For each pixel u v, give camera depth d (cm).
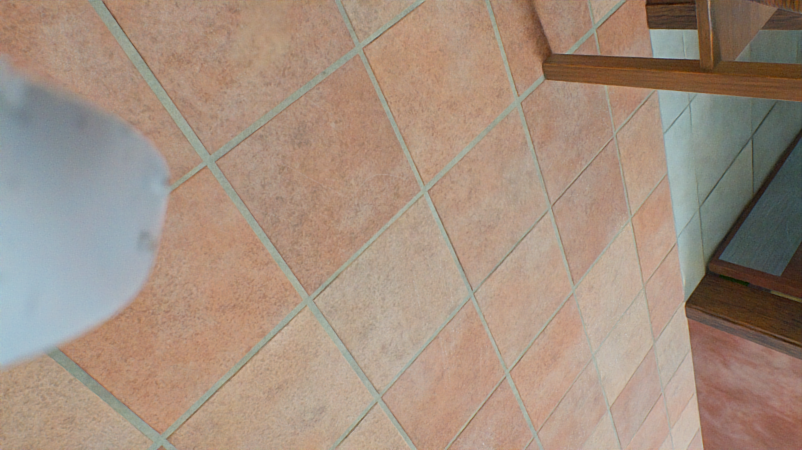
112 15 61.9
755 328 177.1
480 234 112.2
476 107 102.7
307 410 93.8
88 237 5.4
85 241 5.4
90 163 5.2
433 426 117.3
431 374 112.8
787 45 198.0
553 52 113.3
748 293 186.2
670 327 189.5
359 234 92.0
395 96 89.9
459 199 105.7
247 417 86.3
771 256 187.9
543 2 107.8
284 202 81.5
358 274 93.9
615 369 169.1
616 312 160.1
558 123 120.2
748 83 85.0
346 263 92.0
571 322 144.6
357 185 89.4
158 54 65.8
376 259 95.7
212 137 72.4
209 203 74.2
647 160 150.3
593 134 130.1
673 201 167.2
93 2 60.5
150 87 66.3
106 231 5.7
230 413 84.1
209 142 72.3
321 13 78.1
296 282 86.5
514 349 130.2
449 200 104.0
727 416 220.0
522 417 140.0
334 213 87.7
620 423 181.4
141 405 74.7
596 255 144.7
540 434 148.2
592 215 138.6
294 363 89.7
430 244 103.5
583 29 118.0
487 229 113.2
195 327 77.1
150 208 6.8
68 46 59.8
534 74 111.1
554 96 117.1
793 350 170.1
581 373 155.3
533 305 131.0
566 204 129.7
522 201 118.6
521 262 123.7
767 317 177.6
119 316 70.0
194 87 69.4
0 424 64.2
